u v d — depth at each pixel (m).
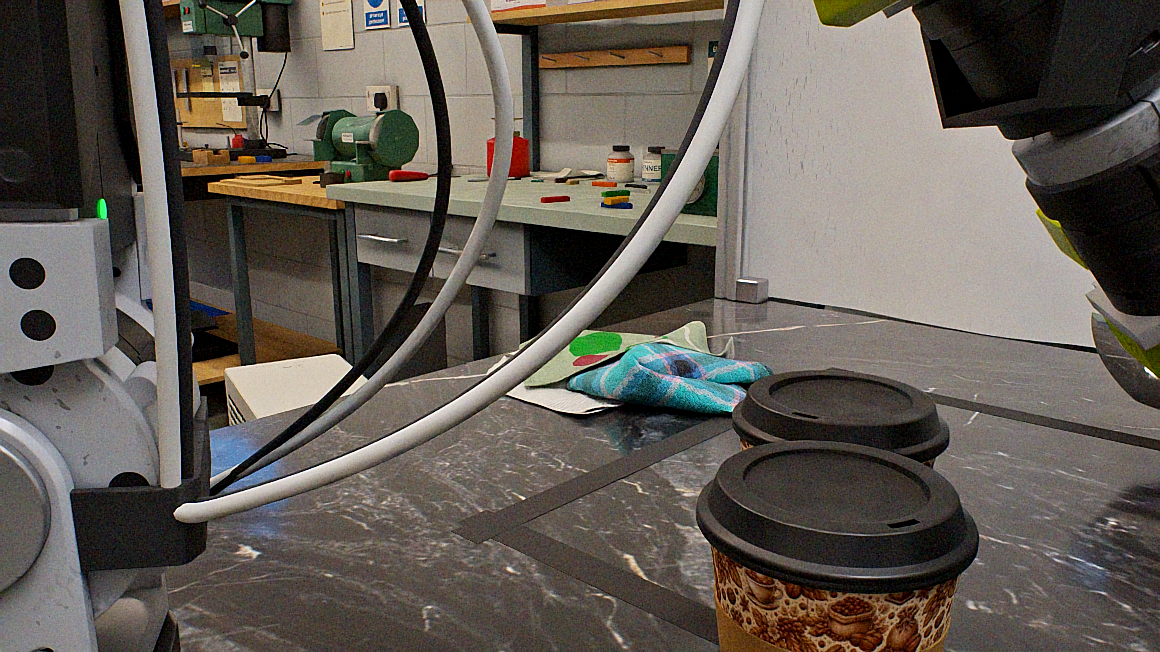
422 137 3.134
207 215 4.401
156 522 0.207
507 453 0.620
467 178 2.504
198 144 4.334
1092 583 0.450
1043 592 0.442
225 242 4.318
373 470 0.592
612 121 2.531
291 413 0.703
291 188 2.785
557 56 2.607
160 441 0.203
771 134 1.082
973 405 0.715
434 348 2.920
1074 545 0.489
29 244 0.187
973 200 0.922
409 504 0.542
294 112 3.684
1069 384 0.768
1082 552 0.481
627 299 2.608
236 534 0.504
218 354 3.479
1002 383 0.772
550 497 0.550
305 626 0.415
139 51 0.179
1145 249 0.267
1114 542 0.492
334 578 0.457
